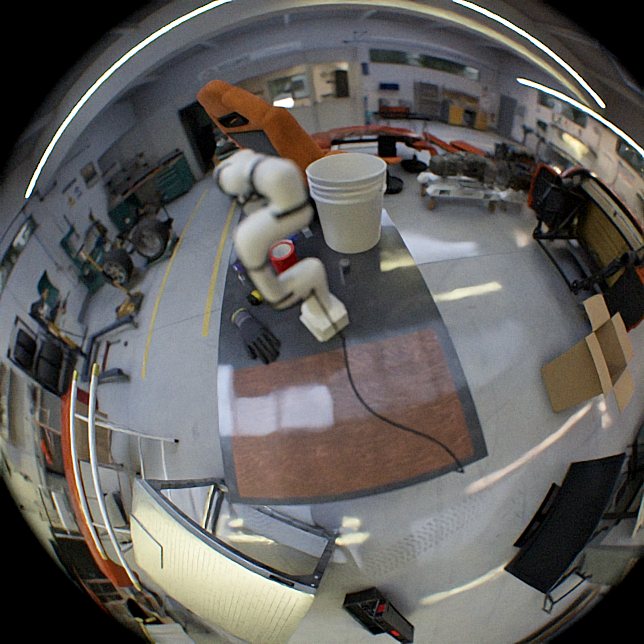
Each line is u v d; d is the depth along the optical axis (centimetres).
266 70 213.9
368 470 57.2
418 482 53.7
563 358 107.8
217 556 37.2
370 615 44.9
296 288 57.4
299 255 100.5
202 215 285.2
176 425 136.2
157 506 44.4
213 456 125.3
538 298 166.1
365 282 89.7
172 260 238.0
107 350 176.9
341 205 75.1
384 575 76.4
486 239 206.2
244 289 93.8
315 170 79.4
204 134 431.2
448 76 366.4
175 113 216.6
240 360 77.6
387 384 69.7
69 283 180.4
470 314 164.7
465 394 65.3
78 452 45.6
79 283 214.0
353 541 94.3
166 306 198.2
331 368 73.8
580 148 213.6
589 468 60.4
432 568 74.5
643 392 76.8
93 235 243.2
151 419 137.6
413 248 202.8
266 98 278.2
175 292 206.5
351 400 68.2
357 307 84.4
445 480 109.8
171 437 130.8
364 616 46.1
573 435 100.5
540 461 100.0
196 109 351.2
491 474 105.5
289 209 39.4
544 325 152.3
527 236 209.3
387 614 38.1
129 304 188.3
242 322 78.8
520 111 346.4
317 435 63.5
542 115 272.3
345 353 75.3
